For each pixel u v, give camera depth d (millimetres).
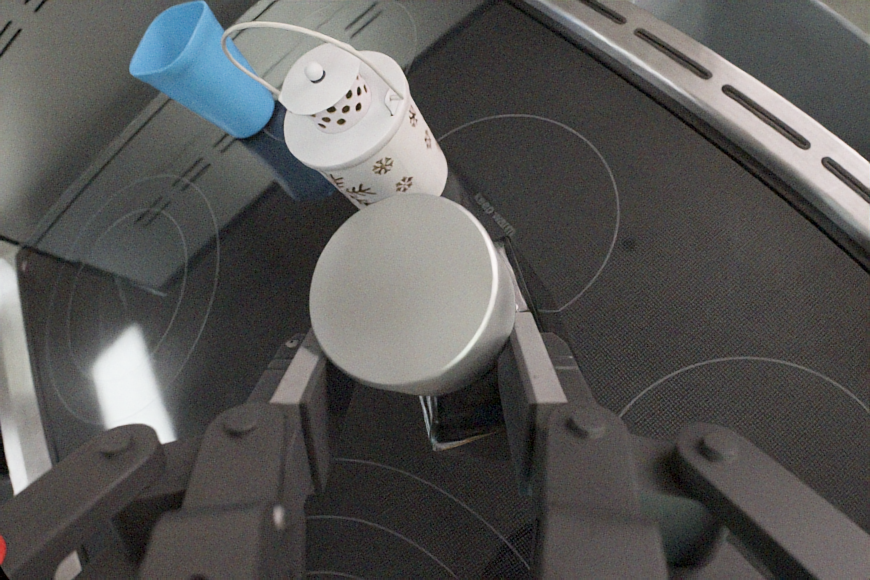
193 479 58
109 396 346
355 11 387
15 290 435
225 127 360
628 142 270
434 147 282
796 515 50
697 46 262
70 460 59
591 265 256
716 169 249
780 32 629
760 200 236
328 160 233
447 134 314
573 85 294
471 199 293
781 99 236
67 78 424
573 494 56
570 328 249
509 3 334
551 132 289
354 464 265
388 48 359
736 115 242
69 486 55
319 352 90
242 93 338
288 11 420
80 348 375
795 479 56
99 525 54
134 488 59
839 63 568
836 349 203
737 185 242
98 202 430
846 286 209
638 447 70
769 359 213
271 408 72
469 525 235
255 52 415
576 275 257
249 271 334
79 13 387
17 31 357
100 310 380
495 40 326
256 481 58
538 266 265
